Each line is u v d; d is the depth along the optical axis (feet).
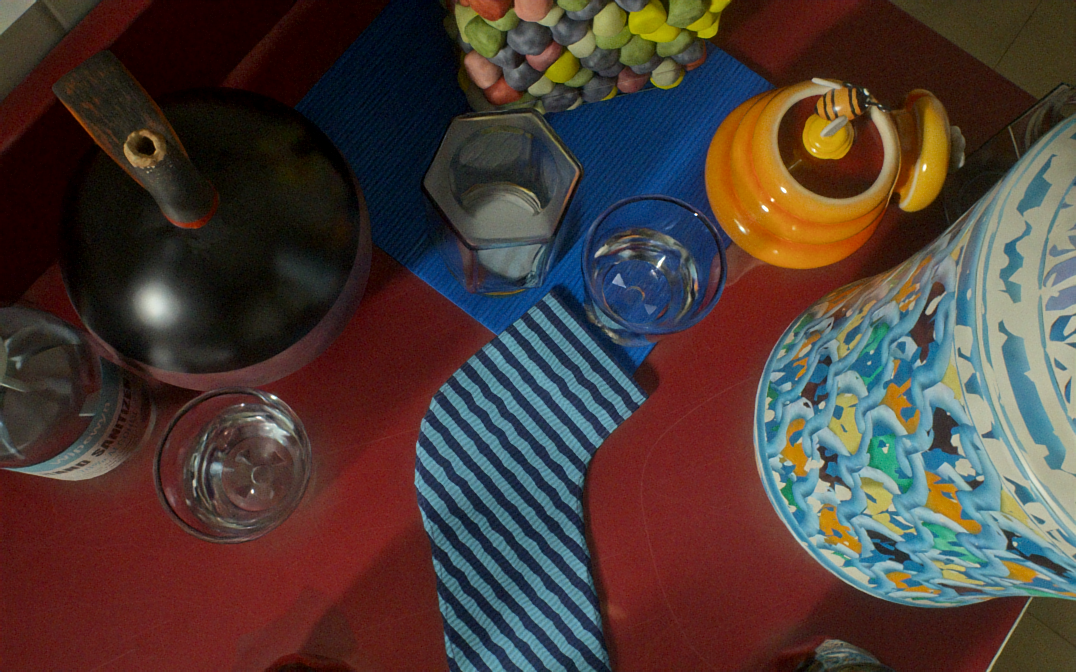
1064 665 4.311
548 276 1.742
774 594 1.637
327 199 1.423
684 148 1.814
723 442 1.695
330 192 1.432
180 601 1.591
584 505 1.658
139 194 1.324
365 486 1.649
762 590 1.638
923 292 1.048
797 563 1.651
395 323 1.719
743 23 1.894
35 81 1.446
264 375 1.466
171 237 1.315
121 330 1.377
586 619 1.600
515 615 1.597
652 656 1.604
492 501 1.641
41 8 1.407
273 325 1.390
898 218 1.811
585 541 1.637
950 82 1.884
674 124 1.824
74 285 1.394
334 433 1.668
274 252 1.358
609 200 1.782
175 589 1.595
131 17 1.480
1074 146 0.908
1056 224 0.868
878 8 1.916
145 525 1.617
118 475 1.635
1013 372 0.857
